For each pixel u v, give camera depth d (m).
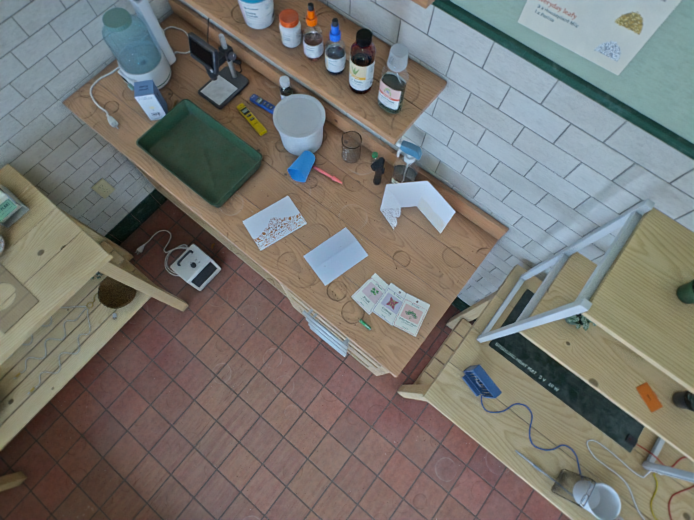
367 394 2.054
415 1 0.610
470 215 1.346
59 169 1.675
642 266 0.761
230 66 1.472
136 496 1.905
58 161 1.648
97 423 2.000
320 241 1.345
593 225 1.039
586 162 0.902
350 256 1.325
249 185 1.405
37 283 1.312
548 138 0.920
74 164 1.717
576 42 0.721
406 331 1.255
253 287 2.220
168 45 1.489
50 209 1.392
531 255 1.330
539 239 1.235
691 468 1.165
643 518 1.123
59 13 1.317
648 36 0.642
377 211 1.380
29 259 1.337
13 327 1.269
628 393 0.949
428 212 1.338
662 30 0.624
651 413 0.936
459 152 1.166
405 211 1.381
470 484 1.934
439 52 0.935
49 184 1.681
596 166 0.893
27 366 1.791
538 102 0.864
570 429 1.194
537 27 0.746
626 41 0.667
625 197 0.906
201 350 2.112
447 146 1.183
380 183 1.413
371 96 0.970
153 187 2.208
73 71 1.470
